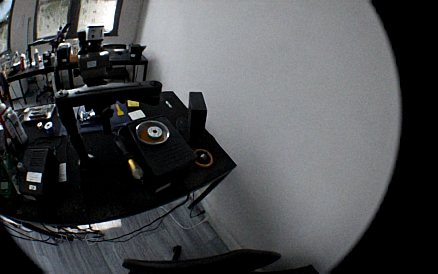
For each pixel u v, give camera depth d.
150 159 0.318
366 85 0.127
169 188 0.405
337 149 0.247
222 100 0.723
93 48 0.351
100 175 0.360
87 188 0.304
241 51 0.571
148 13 1.586
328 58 0.252
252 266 0.202
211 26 0.696
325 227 0.186
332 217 0.179
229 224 0.733
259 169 0.556
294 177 0.400
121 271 0.351
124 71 1.780
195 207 0.978
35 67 0.752
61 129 0.425
